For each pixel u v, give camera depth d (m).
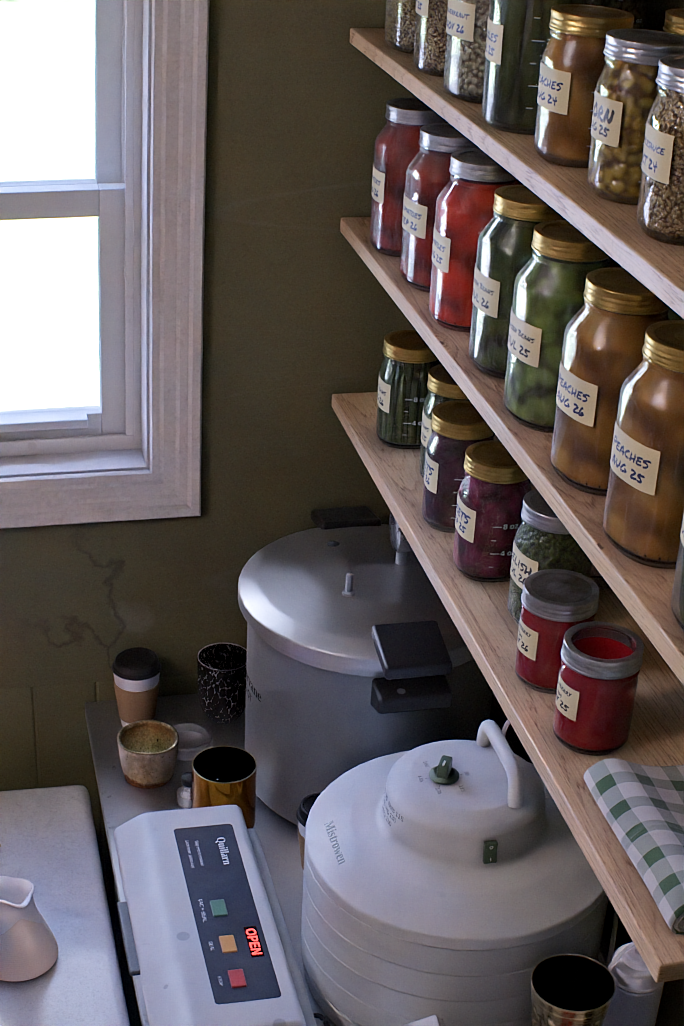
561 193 1.284
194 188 1.959
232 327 2.075
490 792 1.680
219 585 2.244
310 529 2.137
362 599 1.937
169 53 1.881
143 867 1.836
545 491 1.367
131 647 2.257
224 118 1.946
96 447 2.170
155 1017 1.637
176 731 2.117
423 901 1.624
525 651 1.502
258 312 2.074
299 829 1.922
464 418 1.751
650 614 1.171
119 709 2.206
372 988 1.660
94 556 2.179
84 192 2.016
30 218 2.015
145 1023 1.724
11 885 1.859
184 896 1.786
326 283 2.077
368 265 1.898
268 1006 1.638
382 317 2.117
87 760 2.327
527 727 1.460
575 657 1.387
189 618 2.257
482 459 1.659
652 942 1.205
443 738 1.971
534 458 1.401
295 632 1.906
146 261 2.007
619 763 1.376
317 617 1.918
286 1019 1.622
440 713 1.949
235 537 2.216
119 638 2.246
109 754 2.168
